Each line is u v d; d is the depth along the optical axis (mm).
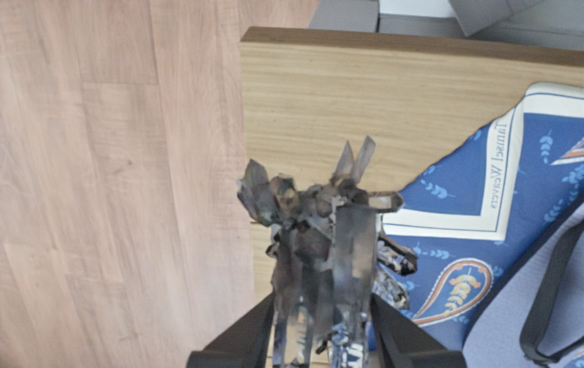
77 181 1539
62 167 1523
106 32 1295
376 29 536
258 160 475
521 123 420
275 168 477
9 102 1440
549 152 429
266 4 1206
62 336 1913
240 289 1648
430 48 410
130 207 1556
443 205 468
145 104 1380
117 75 1350
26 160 1532
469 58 402
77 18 1287
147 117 1398
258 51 426
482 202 461
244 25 1239
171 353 1854
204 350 224
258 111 452
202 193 1491
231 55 1280
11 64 1379
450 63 407
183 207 1525
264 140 464
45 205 1606
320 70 426
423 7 969
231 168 1437
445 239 486
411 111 431
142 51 1308
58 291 1792
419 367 204
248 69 434
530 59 397
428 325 541
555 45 511
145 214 1560
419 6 970
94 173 1515
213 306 1703
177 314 1748
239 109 1348
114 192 1538
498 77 406
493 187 452
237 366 206
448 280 509
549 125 417
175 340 1815
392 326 243
